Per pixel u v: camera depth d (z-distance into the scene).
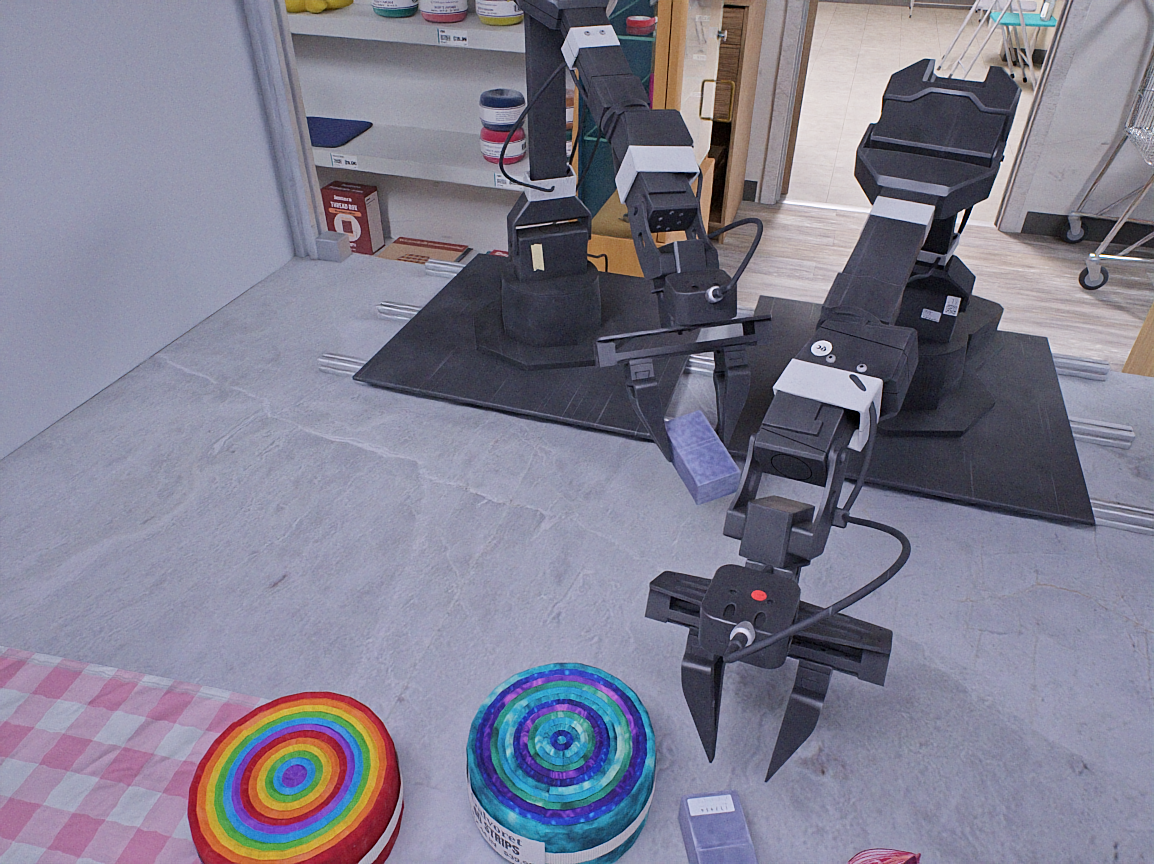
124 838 0.579
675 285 0.615
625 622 0.739
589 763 0.560
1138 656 0.715
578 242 1.037
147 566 0.789
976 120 0.633
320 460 0.922
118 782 0.612
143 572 0.783
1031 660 0.710
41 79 0.881
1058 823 0.595
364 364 1.037
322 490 0.881
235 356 1.099
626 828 0.551
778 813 0.598
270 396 1.023
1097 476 0.911
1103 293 3.223
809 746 0.641
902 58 6.431
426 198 2.264
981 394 0.977
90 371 1.008
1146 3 3.124
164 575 0.780
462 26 1.818
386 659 0.704
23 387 0.927
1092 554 0.814
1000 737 0.650
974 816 0.598
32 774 0.617
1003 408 0.970
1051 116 3.406
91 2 0.920
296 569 0.788
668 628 0.734
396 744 0.640
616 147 0.743
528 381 1.008
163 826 0.586
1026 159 3.520
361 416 0.991
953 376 0.941
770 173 3.873
